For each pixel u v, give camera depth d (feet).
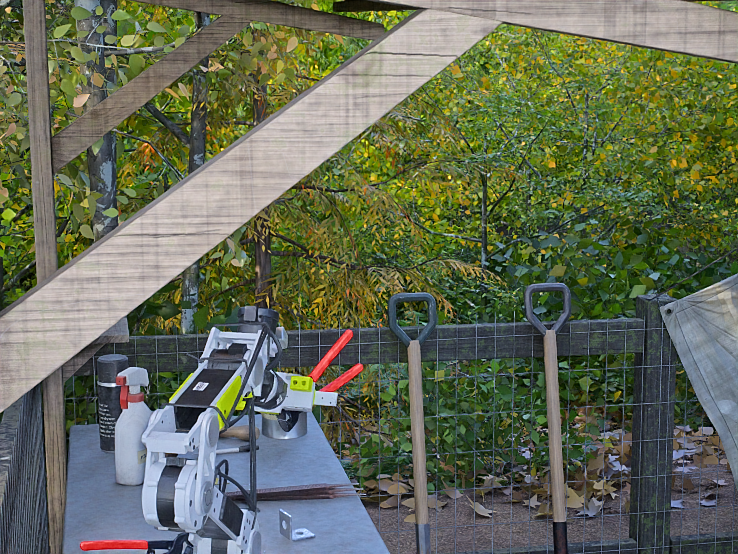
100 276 3.774
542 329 11.625
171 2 9.838
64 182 14.923
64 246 26.212
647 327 11.919
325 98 3.802
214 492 5.949
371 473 17.633
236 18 9.950
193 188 3.779
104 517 8.272
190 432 5.680
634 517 12.385
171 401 5.962
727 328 12.019
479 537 15.516
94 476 9.015
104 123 9.909
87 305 3.782
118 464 8.807
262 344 6.346
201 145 19.909
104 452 9.514
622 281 28.793
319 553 7.694
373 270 23.738
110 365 9.370
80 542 7.878
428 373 18.654
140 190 16.138
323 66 69.784
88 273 3.767
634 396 12.263
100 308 3.790
